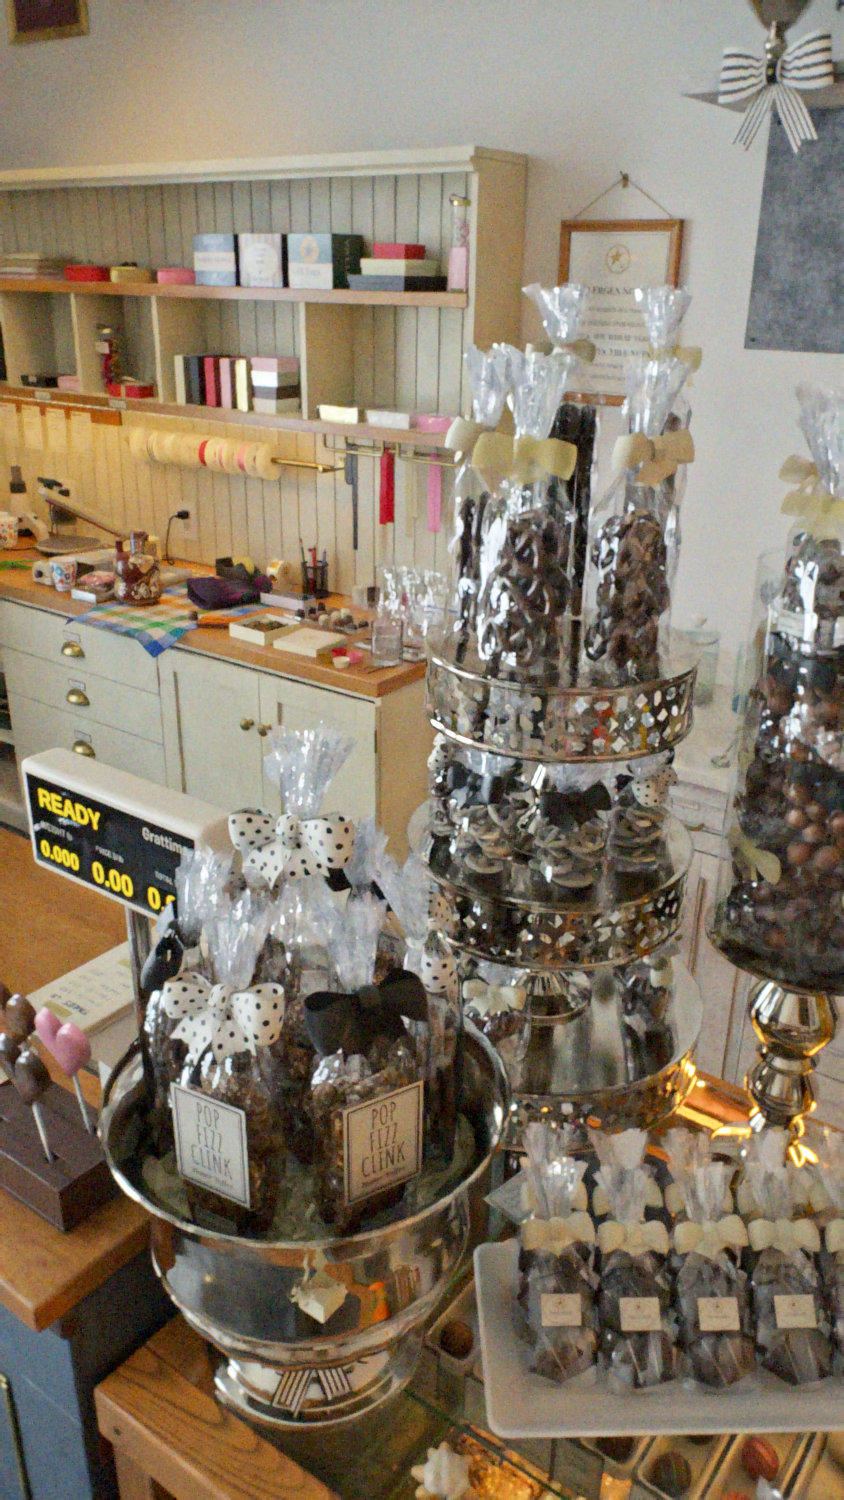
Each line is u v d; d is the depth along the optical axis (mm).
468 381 2674
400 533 3171
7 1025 924
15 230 3723
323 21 2835
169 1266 800
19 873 1787
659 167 2464
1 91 3582
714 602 2699
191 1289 784
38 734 3559
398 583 3230
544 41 2526
